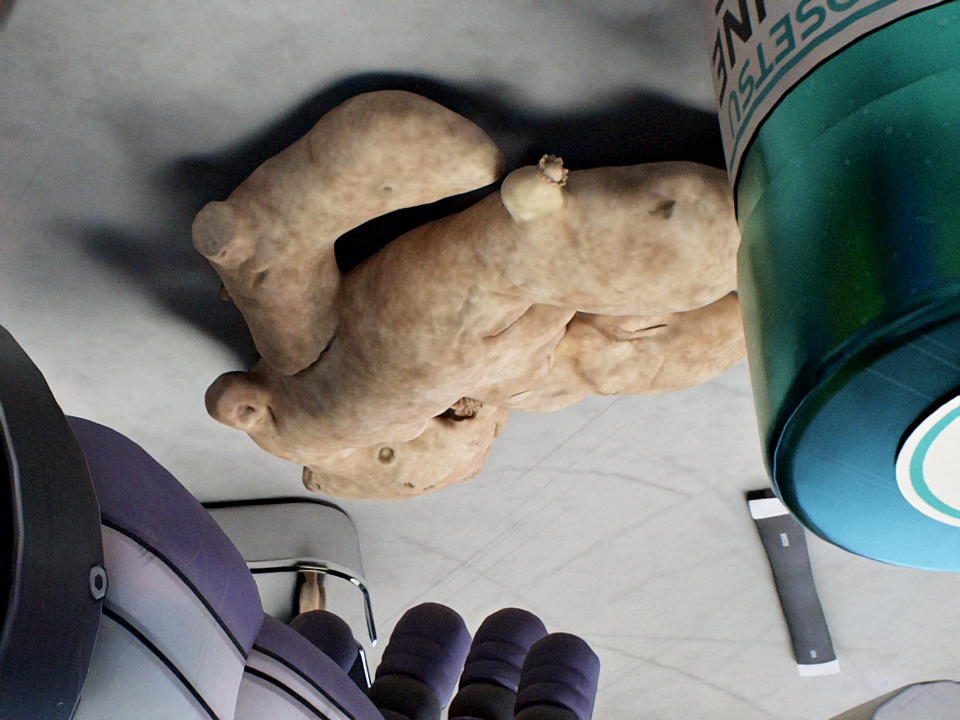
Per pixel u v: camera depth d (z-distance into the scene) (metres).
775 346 0.256
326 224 0.361
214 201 0.364
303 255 0.368
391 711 0.340
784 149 0.263
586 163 0.375
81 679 0.196
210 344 0.429
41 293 0.411
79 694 0.197
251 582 0.222
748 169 0.274
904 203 0.238
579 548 0.516
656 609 0.550
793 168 0.257
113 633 0.201
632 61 0.350
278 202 0.360
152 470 0.217
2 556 0.180
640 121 0.364
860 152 0.246
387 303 0.371
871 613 0.555
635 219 0.344
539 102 0.360
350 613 0.478
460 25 0.341
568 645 0.315
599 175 0.349
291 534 0.483
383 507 0.495
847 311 0.241
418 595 0.539
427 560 0.521
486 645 0.335
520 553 0.518
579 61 0.350
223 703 0.217
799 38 0.263
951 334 0.234
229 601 0.216
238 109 0.360
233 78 0.353
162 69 0.350
